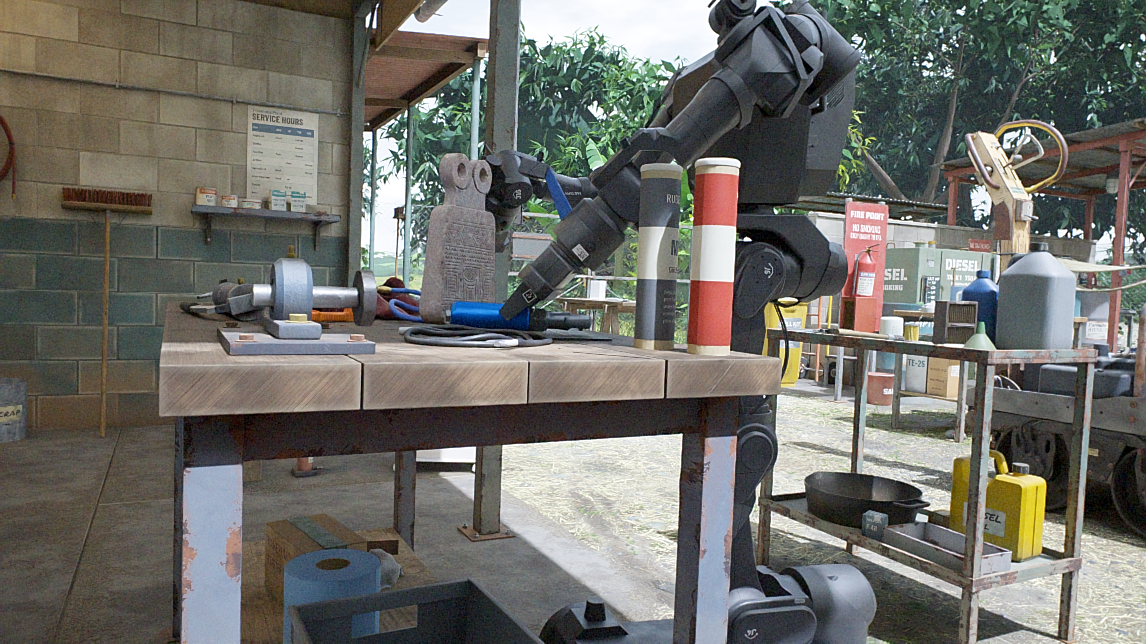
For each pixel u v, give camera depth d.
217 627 0.722
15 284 4.397
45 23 4.380
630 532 3.041
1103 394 3.329
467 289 1.363
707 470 0.963
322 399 0.724
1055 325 2.133
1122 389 3.293
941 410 6.686
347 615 1.275
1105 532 3.284
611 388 0.862
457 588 1.364
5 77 4.316
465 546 2.794
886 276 8.233
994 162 4.030
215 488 0.714
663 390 0.893
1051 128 3.940
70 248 4.502
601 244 1.133
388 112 7.972
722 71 1.091
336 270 5.176
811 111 1.491
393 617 1.675
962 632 2.017
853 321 2.728
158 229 4.696
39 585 2.313
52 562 2.495
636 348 1.034
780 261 1.509
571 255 1.144
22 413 4.221
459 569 2.569
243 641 1.541
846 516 2.465
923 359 5.526
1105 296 9.071
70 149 4.475
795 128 1.467
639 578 2.549
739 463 1.499
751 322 1.511
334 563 1.481
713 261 0.963
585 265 1.143
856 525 2.456
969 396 3.856
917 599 2.476
